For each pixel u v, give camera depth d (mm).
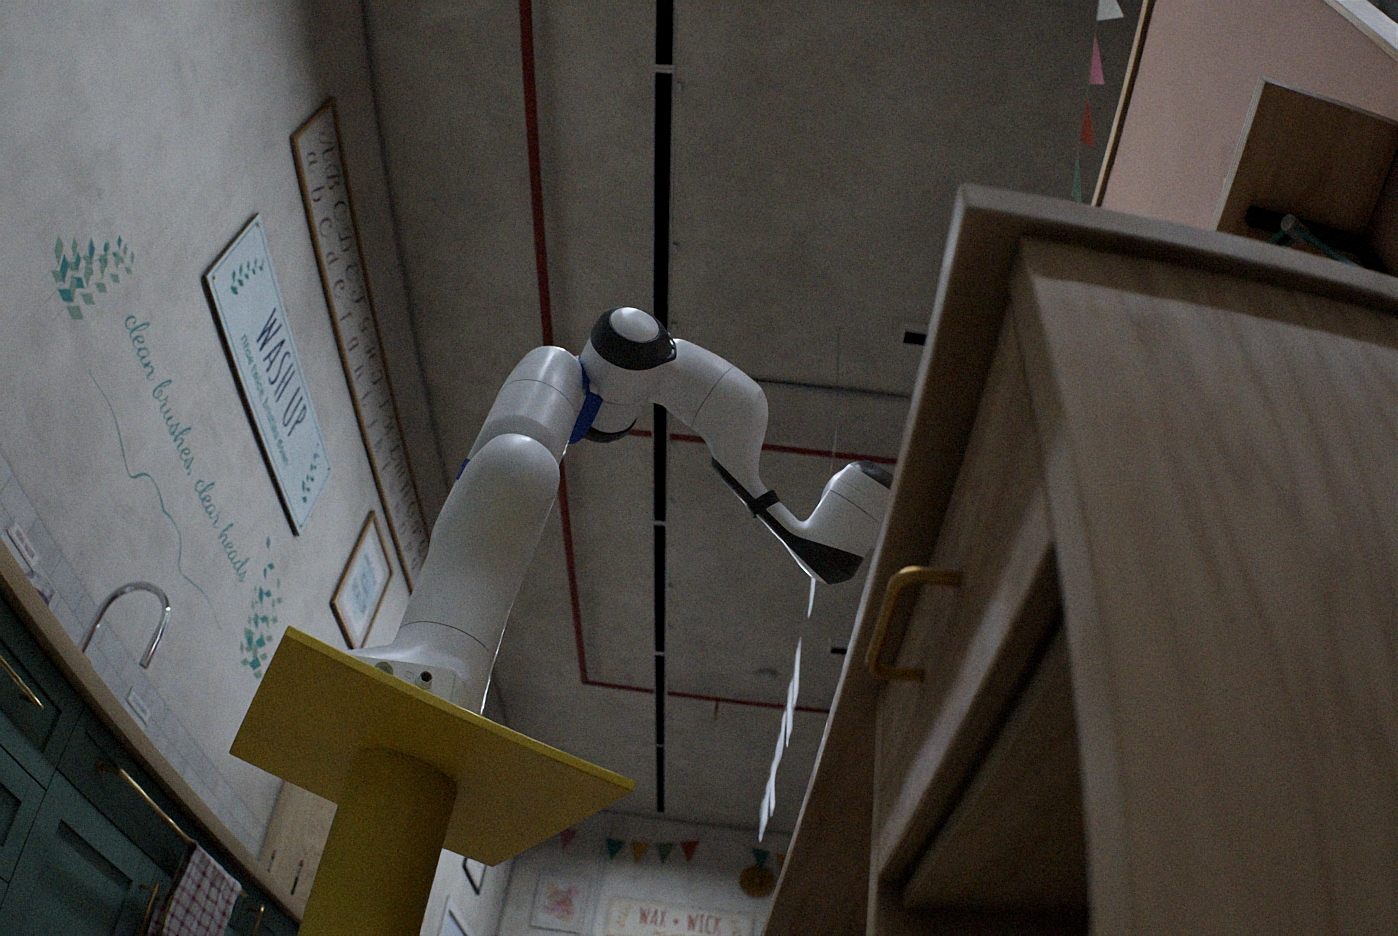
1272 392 377
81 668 1391
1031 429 403
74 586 2093
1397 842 228
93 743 1484
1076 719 413
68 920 1354
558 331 4361
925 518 608
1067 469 346
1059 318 403
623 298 4183
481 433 1187
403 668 894
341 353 3650
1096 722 279
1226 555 310
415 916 780
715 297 4119
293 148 2975
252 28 2540
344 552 3925
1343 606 294
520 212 3913
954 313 493
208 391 2710
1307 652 280
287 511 3355
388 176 3837
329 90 3158
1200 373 382
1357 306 436
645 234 3927
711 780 7434
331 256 3428
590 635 6121
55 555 2006
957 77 3231
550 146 3668
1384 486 338
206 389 2697
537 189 3699
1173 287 429
